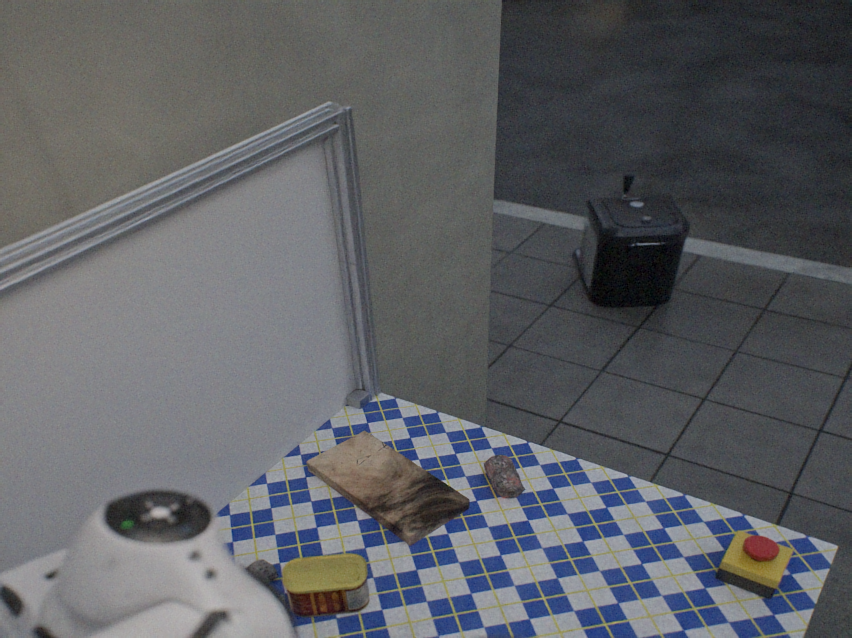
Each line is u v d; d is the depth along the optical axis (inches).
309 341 52.85
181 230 39.93
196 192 38.21
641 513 51.28
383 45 52.68
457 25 58.87
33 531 40.19
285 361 51.54
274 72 45.56
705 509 51.46
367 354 57.13
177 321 42.21
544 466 54.68
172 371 43.43
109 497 43.50
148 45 38.31
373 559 48.93
